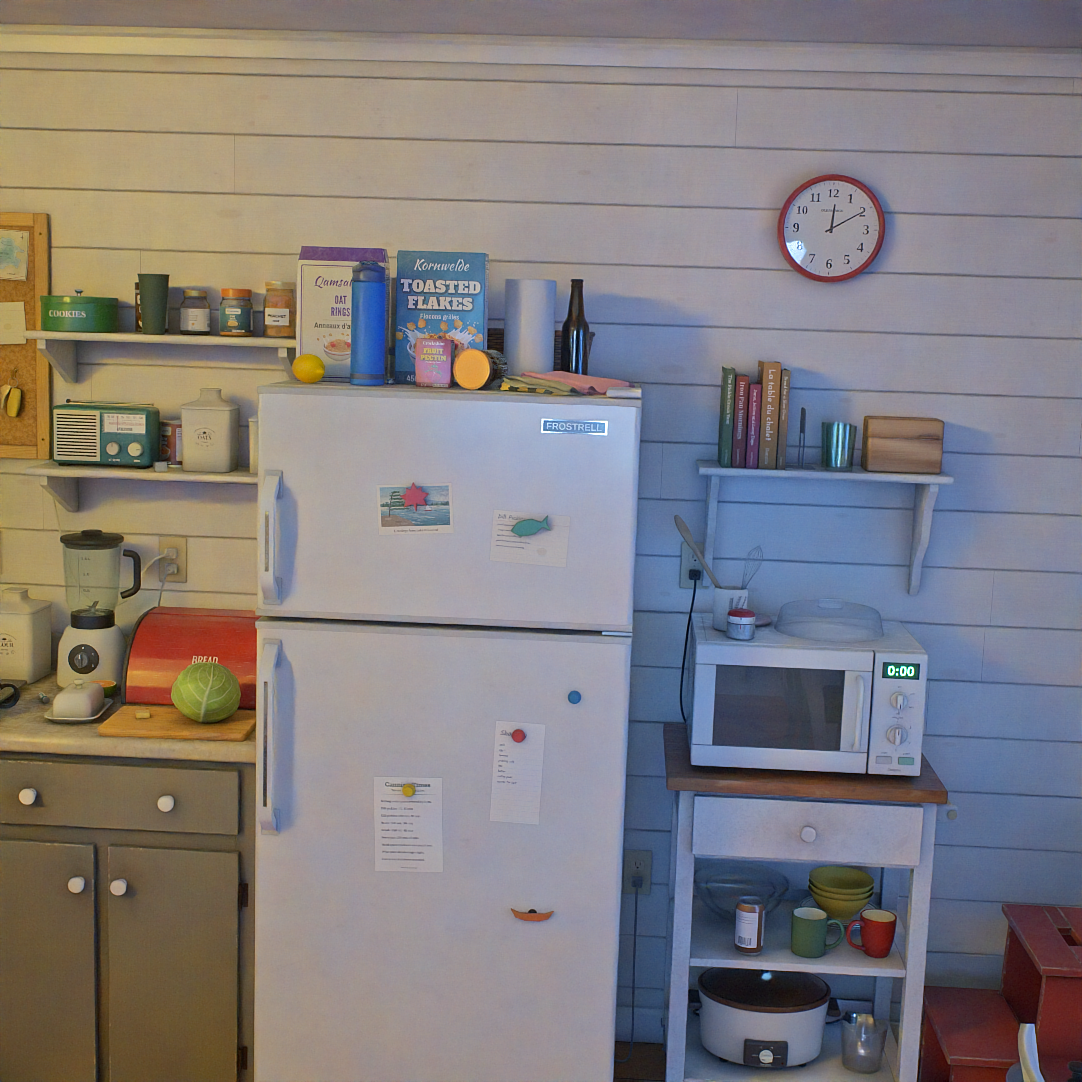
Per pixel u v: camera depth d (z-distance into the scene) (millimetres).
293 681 3176
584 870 3195
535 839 3192
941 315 3719
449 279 3280
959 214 3686
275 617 3206
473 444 3083
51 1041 3459
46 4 3472
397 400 3080
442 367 3231
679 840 3462
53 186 3806
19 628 3771
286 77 3734
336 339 3313
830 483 3792
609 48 3667
